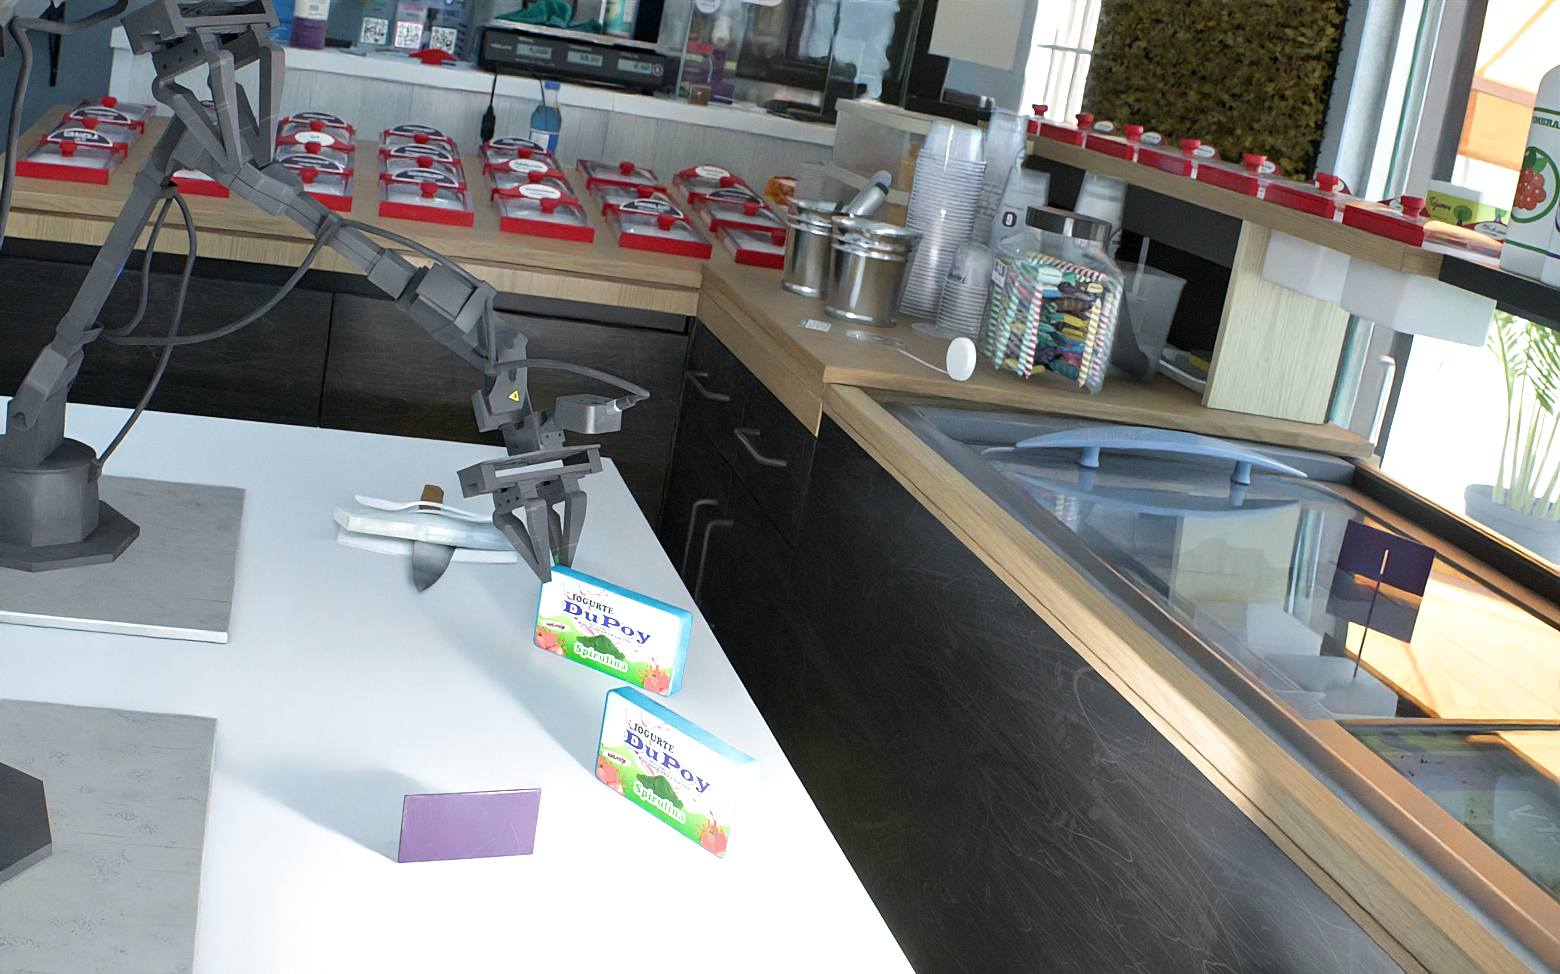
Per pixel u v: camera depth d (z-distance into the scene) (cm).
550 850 116.4
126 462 180.8
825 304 235.5
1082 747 125.3
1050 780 129.8
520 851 114.6
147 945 92.4
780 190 341.7
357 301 246.0
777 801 131.0
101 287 143.7
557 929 106.4
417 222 252.5
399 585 160.8
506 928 105.2
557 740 134.2
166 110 334.1
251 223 237.9
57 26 89.7
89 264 238.3
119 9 96.8
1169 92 318.4
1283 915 97.4
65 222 230.7
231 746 121.4
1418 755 161.8
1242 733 106.7
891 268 221.5
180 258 241.8
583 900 110.6
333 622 148.6
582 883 112.8
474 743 130.6
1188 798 109.8
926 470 161.2
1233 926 102.5
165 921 95.3
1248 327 211.4
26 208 229.0
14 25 87.0
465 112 350.7
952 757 148.7
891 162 280.8
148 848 102.8
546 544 148.9
